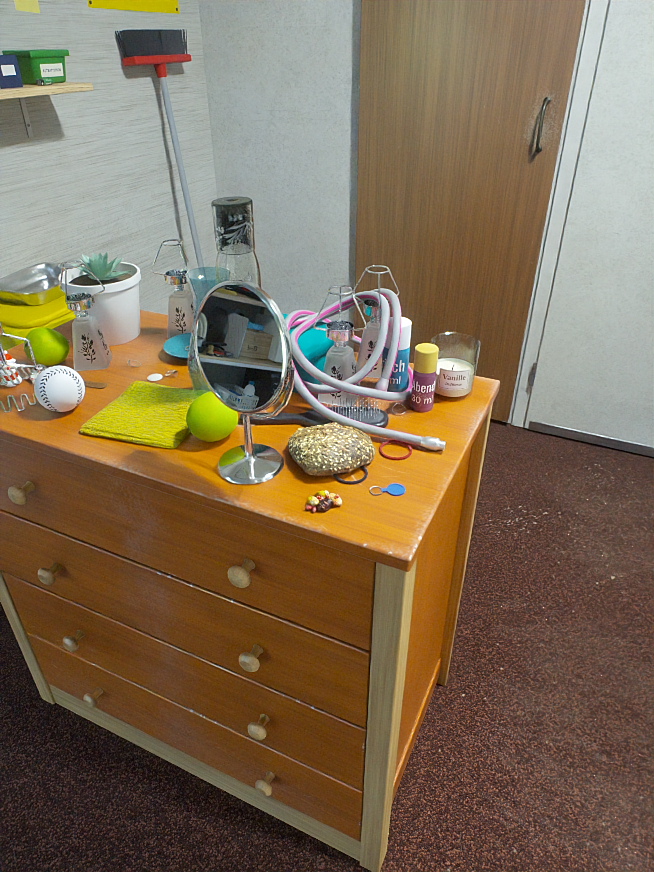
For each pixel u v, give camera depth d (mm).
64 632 1187
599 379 2147
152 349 1123
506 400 2325
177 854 1148
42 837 1174
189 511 821
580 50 1733
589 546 1831
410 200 2107
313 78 2083
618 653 1515
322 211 2308
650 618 1605
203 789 1247
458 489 1060
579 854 1145
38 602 1170
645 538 1859
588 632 1568
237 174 2384
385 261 2257
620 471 2143
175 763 1282
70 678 1290
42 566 1088
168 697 1132
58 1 1647
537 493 2043
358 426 866
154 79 2022
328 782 1030
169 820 1198
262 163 2316
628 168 1801
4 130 1594
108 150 1917
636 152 1773
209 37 2166
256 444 848
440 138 1968
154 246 2207
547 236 2002
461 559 1220
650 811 1208
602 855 1143
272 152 2278
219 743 1136
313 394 980
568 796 1232
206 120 2305
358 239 2259
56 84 1544
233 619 906
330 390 916
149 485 809
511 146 1892
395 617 744
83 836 1175
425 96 1926
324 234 2352
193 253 2419
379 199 2152
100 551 975
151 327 1208
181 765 1273
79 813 1209
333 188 2245
